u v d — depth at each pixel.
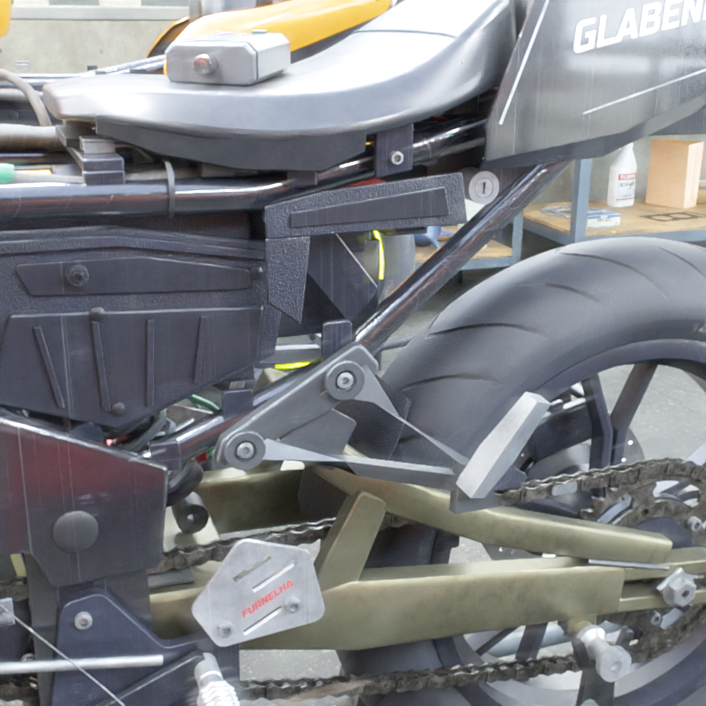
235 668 0.824
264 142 0.703
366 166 0.756
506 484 0.902
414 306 0.806
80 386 0.741
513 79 0.752
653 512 0.993
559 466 1.118
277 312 0.783
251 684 0.895
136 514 0.754
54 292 0.717
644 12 0.790
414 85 0.733
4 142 0.865
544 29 0.753
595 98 0.792
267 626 0.803
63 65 2.951
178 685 0.798
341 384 0.774
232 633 0.789
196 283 0.751
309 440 0.790
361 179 0.764
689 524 1.008
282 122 0.705
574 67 0.774
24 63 2.022
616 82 0.797
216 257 0.754
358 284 0.794
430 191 0.759
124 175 0.696
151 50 2.165
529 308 0.927
